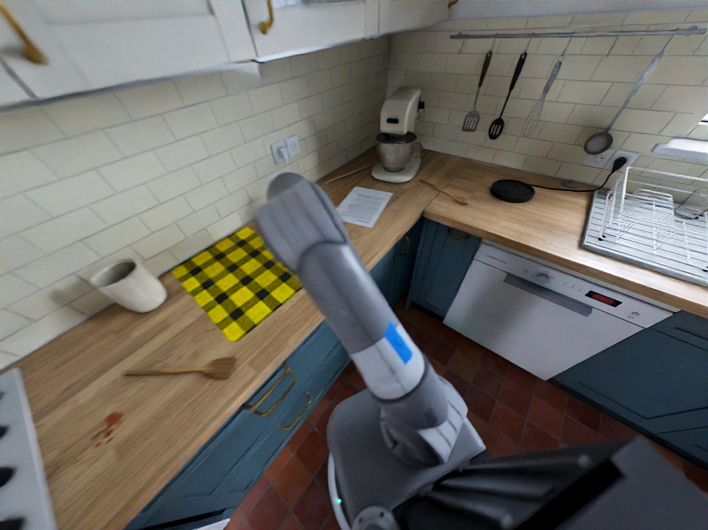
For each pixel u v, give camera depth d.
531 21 0.933
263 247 0.947
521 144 1.183
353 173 1.329
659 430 1.053
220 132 0.830
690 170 0.916
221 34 0.475
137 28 0.390
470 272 1.151
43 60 0.336
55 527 0.449
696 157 0.872
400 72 1.322
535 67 0.999
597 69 0.905
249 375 0.614
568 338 1.038
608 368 1.029
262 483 1.155
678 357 0.836
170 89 0.683
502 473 0.308
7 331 0.644
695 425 0.940
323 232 0.281
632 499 0.176
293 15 0.562
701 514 0.169
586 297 0.881
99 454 0.520
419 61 1.237
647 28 0.795
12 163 0.536
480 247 1.028
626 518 0.170
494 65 1.071
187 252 0.922
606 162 1.033
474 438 0.478
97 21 0.363
